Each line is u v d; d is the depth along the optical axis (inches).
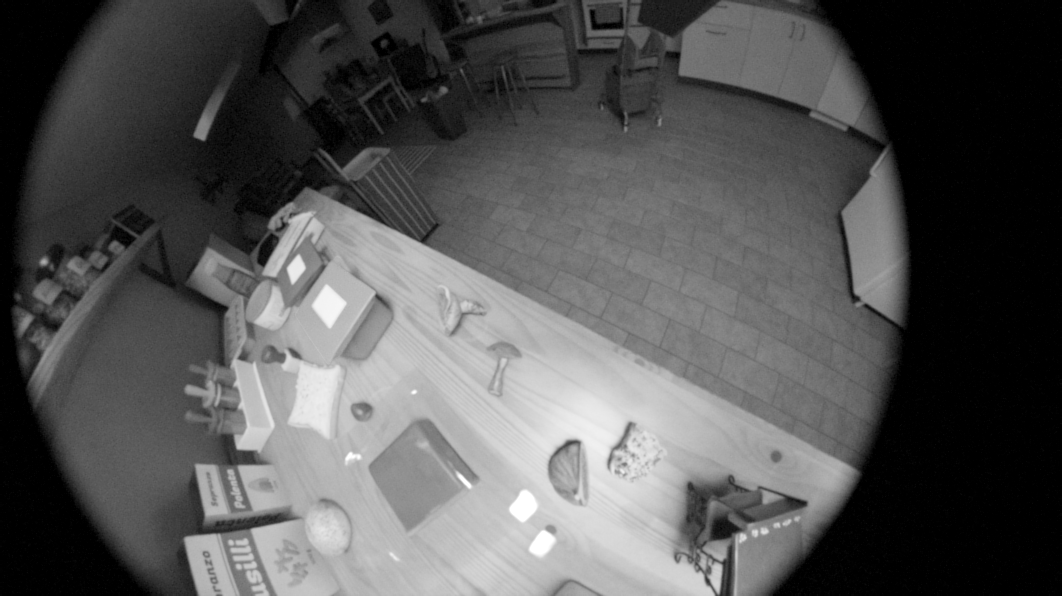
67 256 6.65
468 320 11.58
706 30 39.18
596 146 60.87
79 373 4.61
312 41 133.43
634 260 41.62
